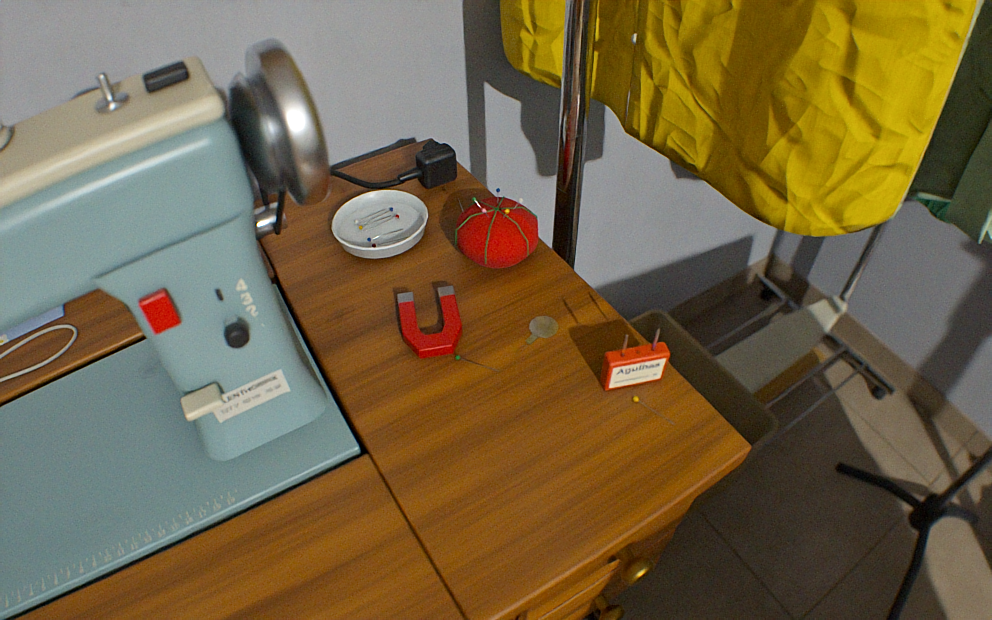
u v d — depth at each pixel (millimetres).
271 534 345
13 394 419
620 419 398
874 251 1256
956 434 1198
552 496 362
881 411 1274
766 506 1135
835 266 1376
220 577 326
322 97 630
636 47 477
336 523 351
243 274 313
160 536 339
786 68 354
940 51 284
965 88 496
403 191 578
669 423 395
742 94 407
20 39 419
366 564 334
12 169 223
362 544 342
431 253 515
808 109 354
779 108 373
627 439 388
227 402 357
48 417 398
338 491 366
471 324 459
